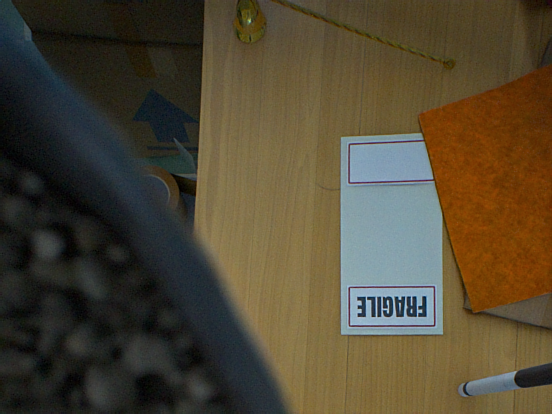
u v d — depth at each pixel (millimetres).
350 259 379
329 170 383
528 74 371
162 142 996
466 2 382
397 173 378
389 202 379
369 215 379
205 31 394
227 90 391
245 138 388
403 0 385
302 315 380
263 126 388
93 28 745
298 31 389
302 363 378
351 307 376
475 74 380
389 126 382
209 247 387
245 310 383
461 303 373
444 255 375
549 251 364
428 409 371
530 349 368
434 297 373
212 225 387
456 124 377
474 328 372
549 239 364
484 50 380
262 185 386
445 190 374
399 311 374
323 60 387
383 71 384
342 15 388
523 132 368
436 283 374
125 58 783
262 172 387
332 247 381
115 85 843
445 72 381
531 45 378
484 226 368
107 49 770
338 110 385
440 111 378
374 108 383
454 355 372
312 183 384
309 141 385
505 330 370
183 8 693
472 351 371
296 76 388
